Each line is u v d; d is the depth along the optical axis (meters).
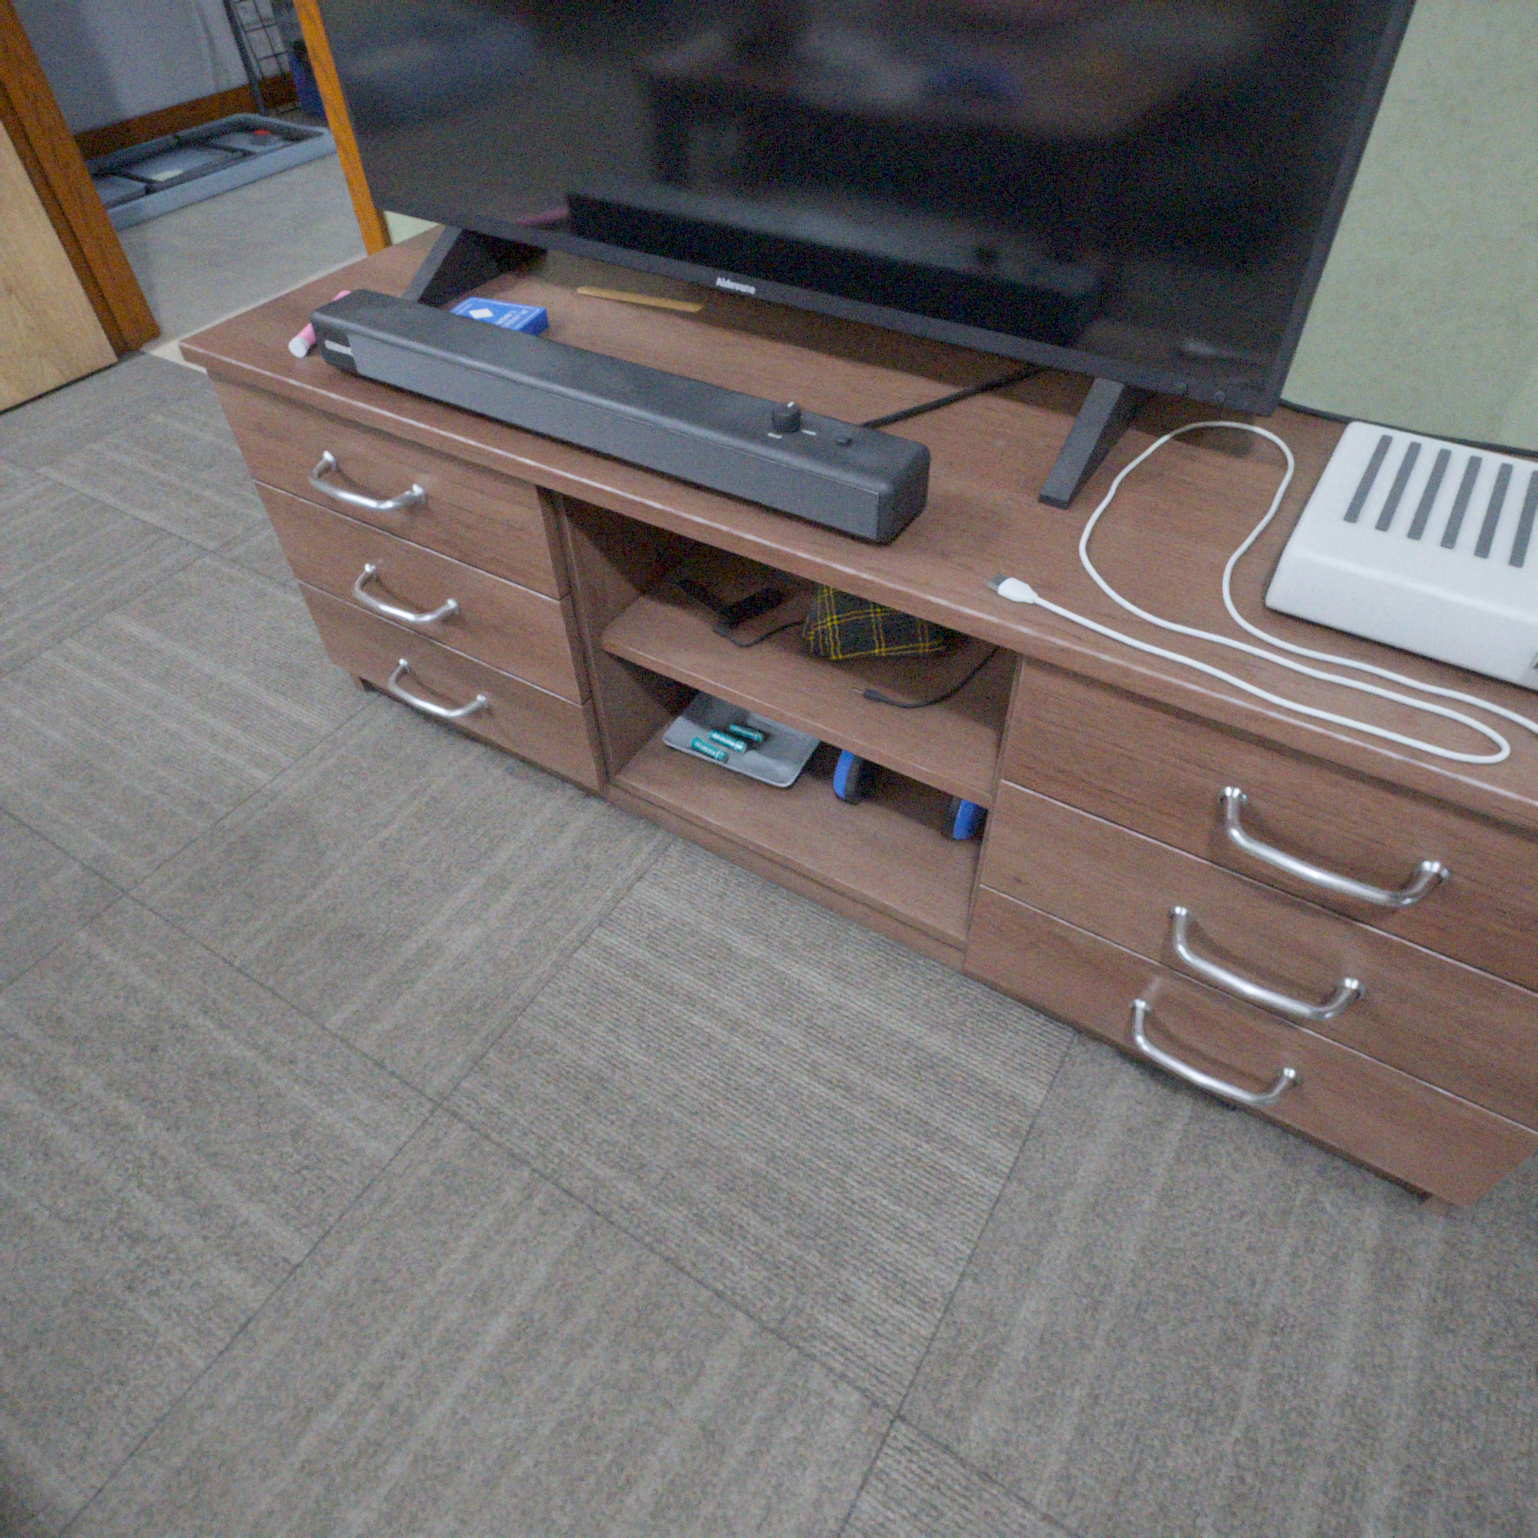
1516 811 0.611
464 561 1.065
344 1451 0.822
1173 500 0.828
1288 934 0.783
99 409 2.040
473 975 1.123
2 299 1.959
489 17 0.932
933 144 0.797
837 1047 1.054
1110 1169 0.962
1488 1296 0.880
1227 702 0.670
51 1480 0.813
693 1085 1.029
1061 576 0.762
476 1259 0.920
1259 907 0.781
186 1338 0.881
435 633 1.191
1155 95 0.700
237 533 1.727
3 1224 0.950
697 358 1.021
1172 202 0.735
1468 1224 0.921
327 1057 1.059
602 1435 0.825
